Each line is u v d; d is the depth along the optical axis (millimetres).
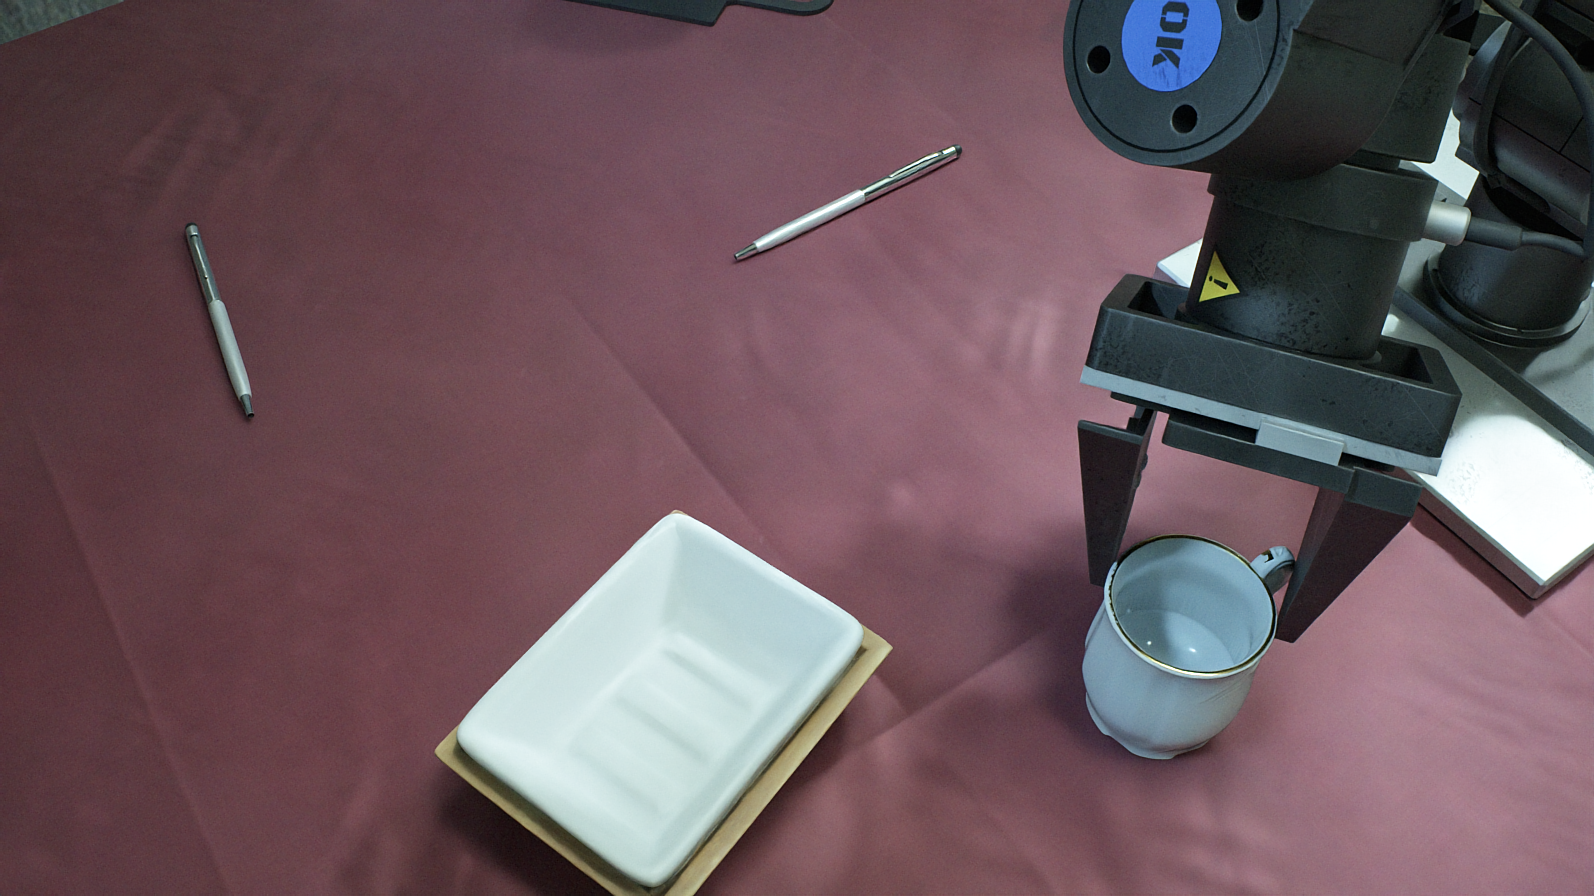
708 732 465
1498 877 456
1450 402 366
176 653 513
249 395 589
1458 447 558
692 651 484
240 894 454
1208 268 395
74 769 483
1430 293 599
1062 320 621
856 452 573
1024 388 596
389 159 695
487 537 547
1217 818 471
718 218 665
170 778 481
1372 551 398
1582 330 587
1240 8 305
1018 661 511
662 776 457
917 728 493
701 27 766
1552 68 494
